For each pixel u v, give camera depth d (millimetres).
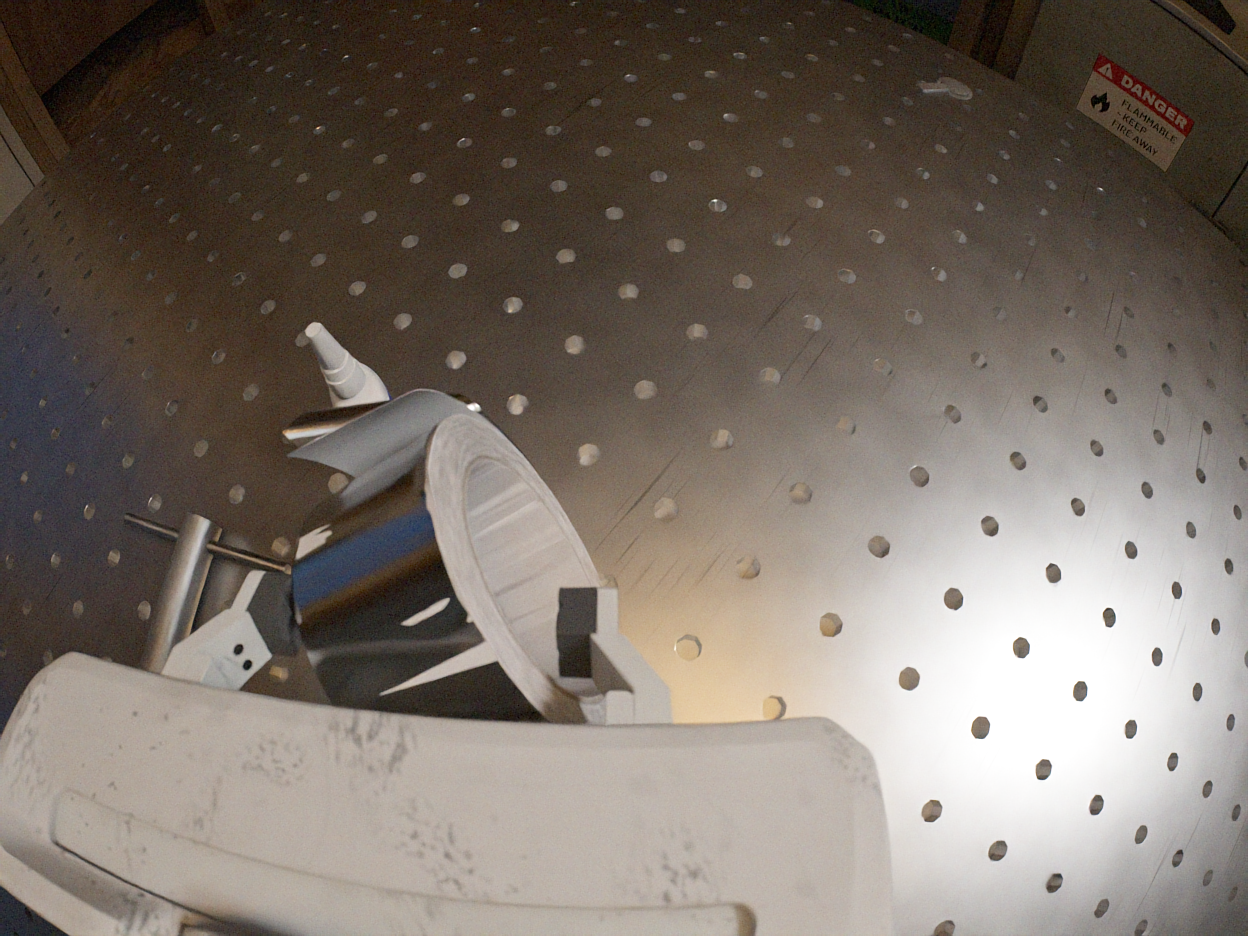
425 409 191
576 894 88
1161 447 343
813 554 323
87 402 379
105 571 320
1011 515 328
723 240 416
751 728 116
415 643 141
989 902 234
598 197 436
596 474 345
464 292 401
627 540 329
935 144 471
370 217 447
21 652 291
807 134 470
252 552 314
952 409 363
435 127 485
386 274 412
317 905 82
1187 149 667
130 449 359
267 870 85
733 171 448
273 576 157
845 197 436
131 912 63
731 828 98
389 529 150
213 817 89
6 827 64
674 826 99
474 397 367
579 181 445
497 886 88
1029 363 372
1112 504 327
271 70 570
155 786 91
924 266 407
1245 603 288
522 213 432
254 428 363
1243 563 301
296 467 350
